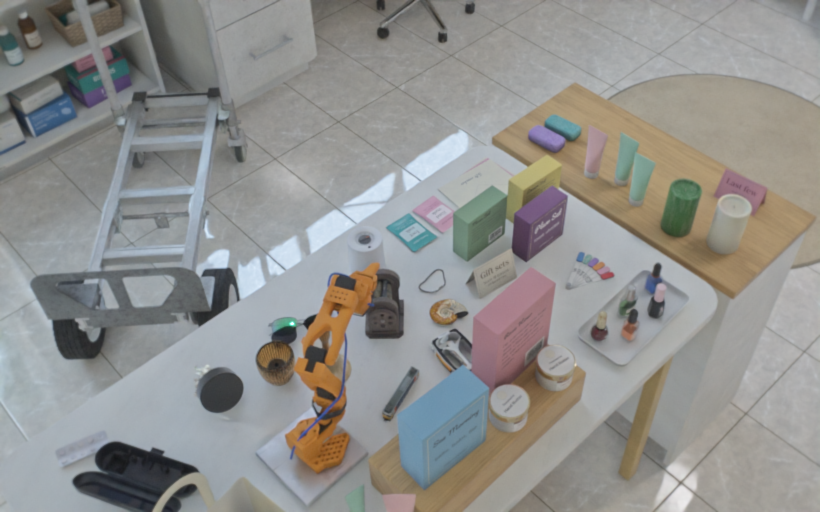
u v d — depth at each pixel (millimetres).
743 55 3611
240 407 1666
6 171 3238
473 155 2129
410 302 1825
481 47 3713
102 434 1632
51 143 3275
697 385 2087
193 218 2689
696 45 3669
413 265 1894
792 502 2289
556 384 1542
